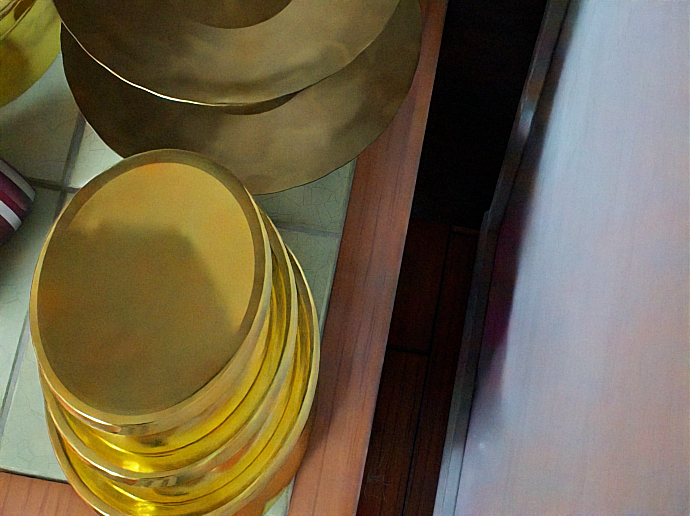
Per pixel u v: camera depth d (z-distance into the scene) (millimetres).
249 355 550
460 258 1325
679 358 310
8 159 795
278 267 612
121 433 540
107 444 589
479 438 999
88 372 537
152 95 748
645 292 373
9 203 750
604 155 525
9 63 773
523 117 1014
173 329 542
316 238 781
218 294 546
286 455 663
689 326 305
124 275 549
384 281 775
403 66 738
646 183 405
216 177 560
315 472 741
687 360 301
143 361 538
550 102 870
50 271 549
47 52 801
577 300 530
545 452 549
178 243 553
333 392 754
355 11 656
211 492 650
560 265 621
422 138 810
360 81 747
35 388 755
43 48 794
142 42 653
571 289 558
